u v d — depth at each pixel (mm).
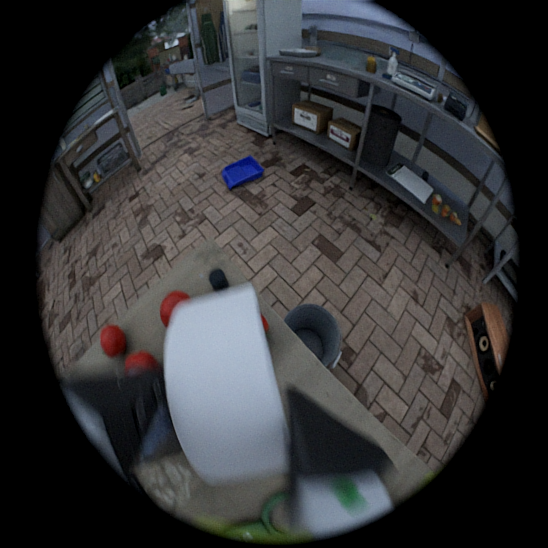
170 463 188
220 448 66
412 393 866
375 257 1338
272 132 2233
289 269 1313
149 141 2603
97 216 1742
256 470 73
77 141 1245
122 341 253
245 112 2235
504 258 895
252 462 69
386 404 862
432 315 1089
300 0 1226
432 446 677
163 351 273
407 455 181
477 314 917
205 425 67
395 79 897
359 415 223
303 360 268
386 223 1507
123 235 1545
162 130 2780
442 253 1338
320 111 1667
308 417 65
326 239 1429
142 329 290
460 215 1235
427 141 1401
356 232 1459
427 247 1371
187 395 71
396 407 844
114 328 249
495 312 815
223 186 1785
